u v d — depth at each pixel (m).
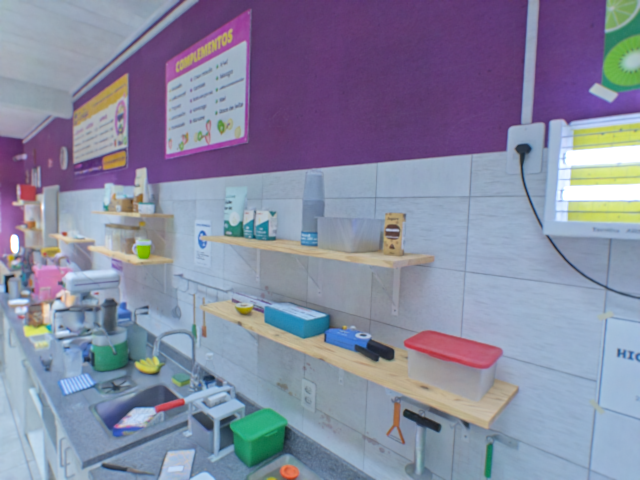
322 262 1.324
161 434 1.487
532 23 0.830
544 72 0.825
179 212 2.136
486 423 0.717
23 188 5.476
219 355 1.851
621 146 0.723
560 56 0.802
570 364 0.799
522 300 0.865
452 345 0.884
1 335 3.734
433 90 1.015
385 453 1.150
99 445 1.372
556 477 0.821
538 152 0.831
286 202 1.461
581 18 0.774
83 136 3.608
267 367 1.571
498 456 0.909
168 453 1.356
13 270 5.071
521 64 0.858
